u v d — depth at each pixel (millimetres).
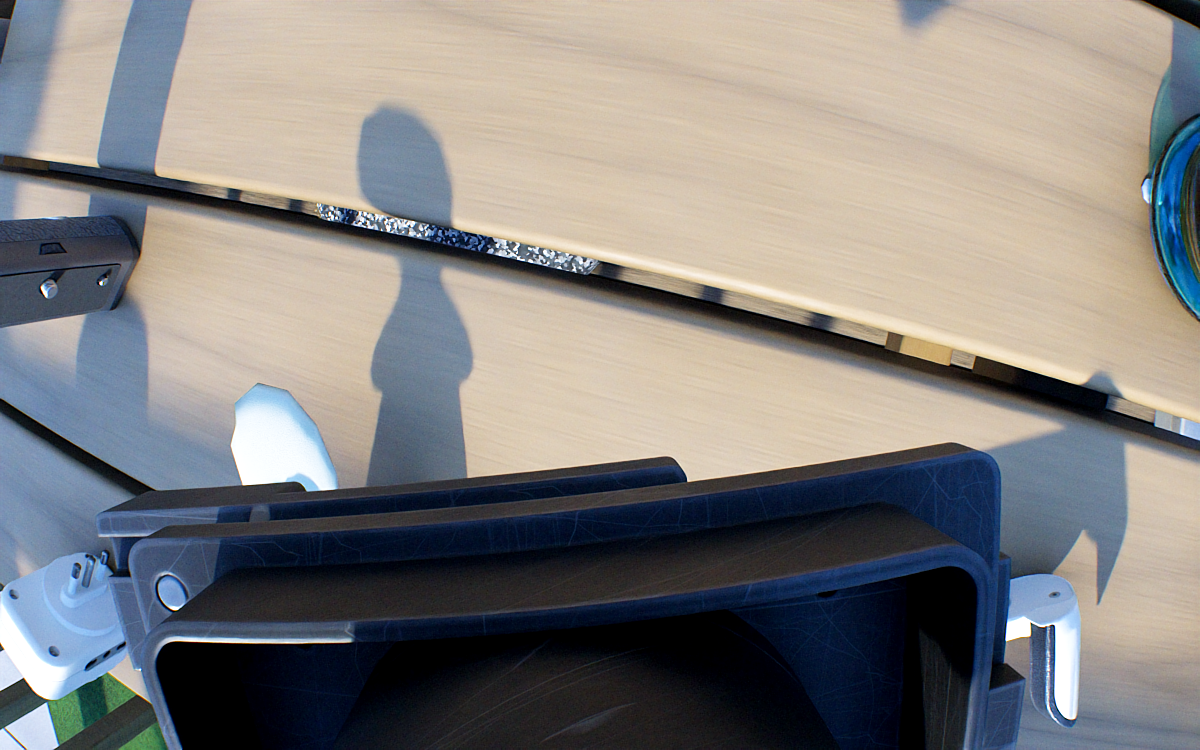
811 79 199
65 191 282
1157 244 169
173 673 65
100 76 268
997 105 186
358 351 248
